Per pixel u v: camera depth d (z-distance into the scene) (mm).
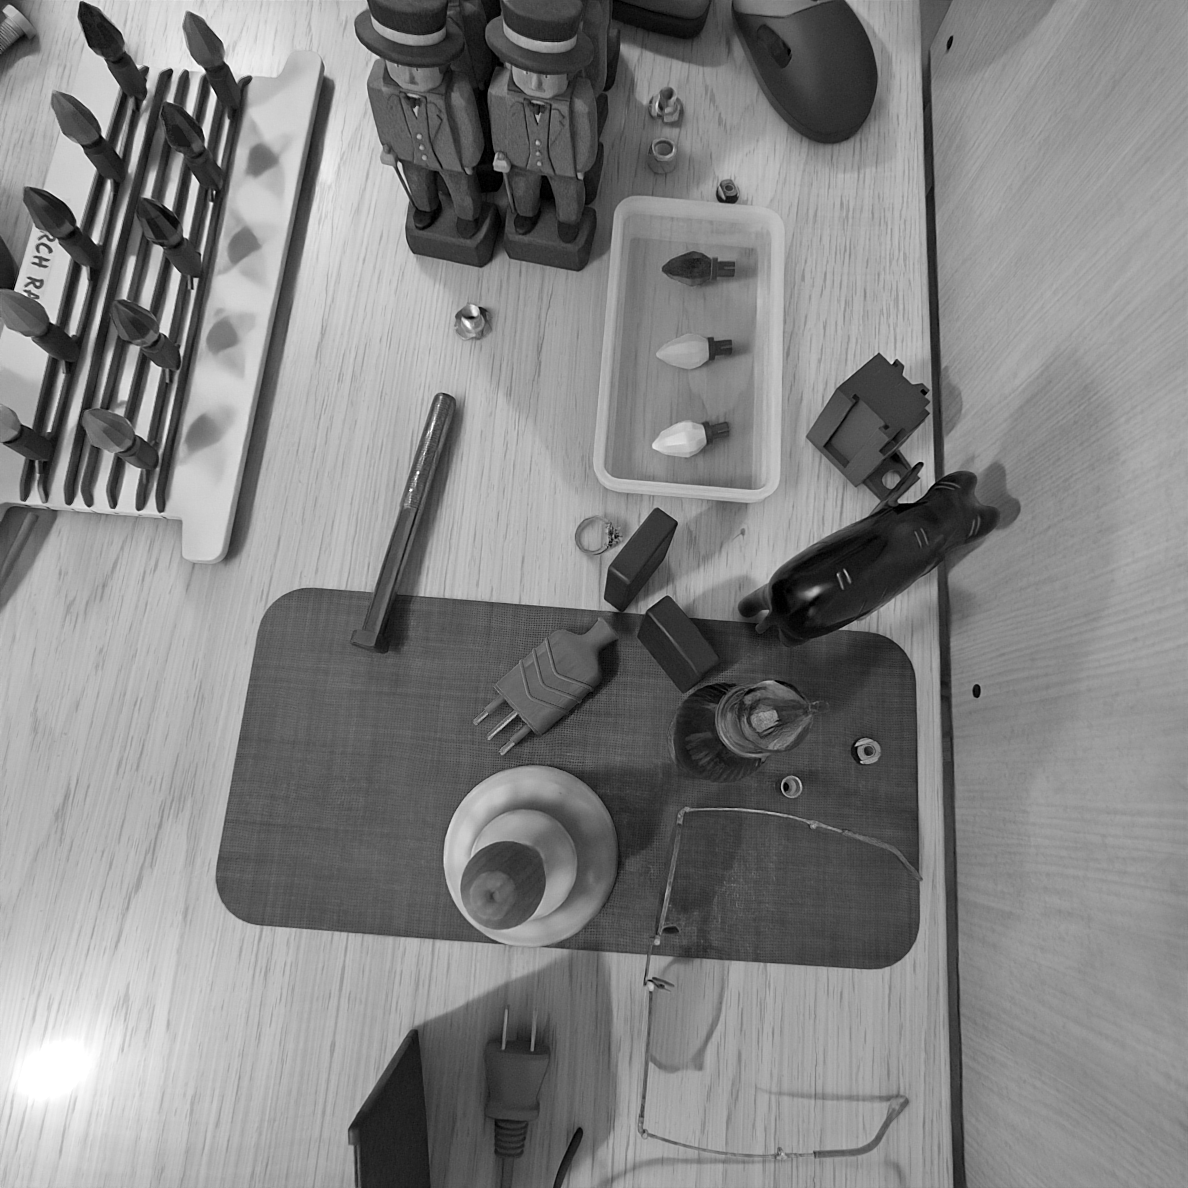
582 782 364
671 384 419
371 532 393
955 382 426
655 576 393
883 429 359
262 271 413
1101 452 295
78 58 453
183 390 392
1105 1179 262
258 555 387
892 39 481
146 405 393
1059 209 337
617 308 416
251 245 417
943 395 440
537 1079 323
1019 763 334
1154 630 260
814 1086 341
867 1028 347
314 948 346
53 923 344
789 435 414
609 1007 345
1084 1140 273
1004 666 352
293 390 409
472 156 364
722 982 349
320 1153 327
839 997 350
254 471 398
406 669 376
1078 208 323
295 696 371
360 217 436
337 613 381
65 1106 327
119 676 371
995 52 409
